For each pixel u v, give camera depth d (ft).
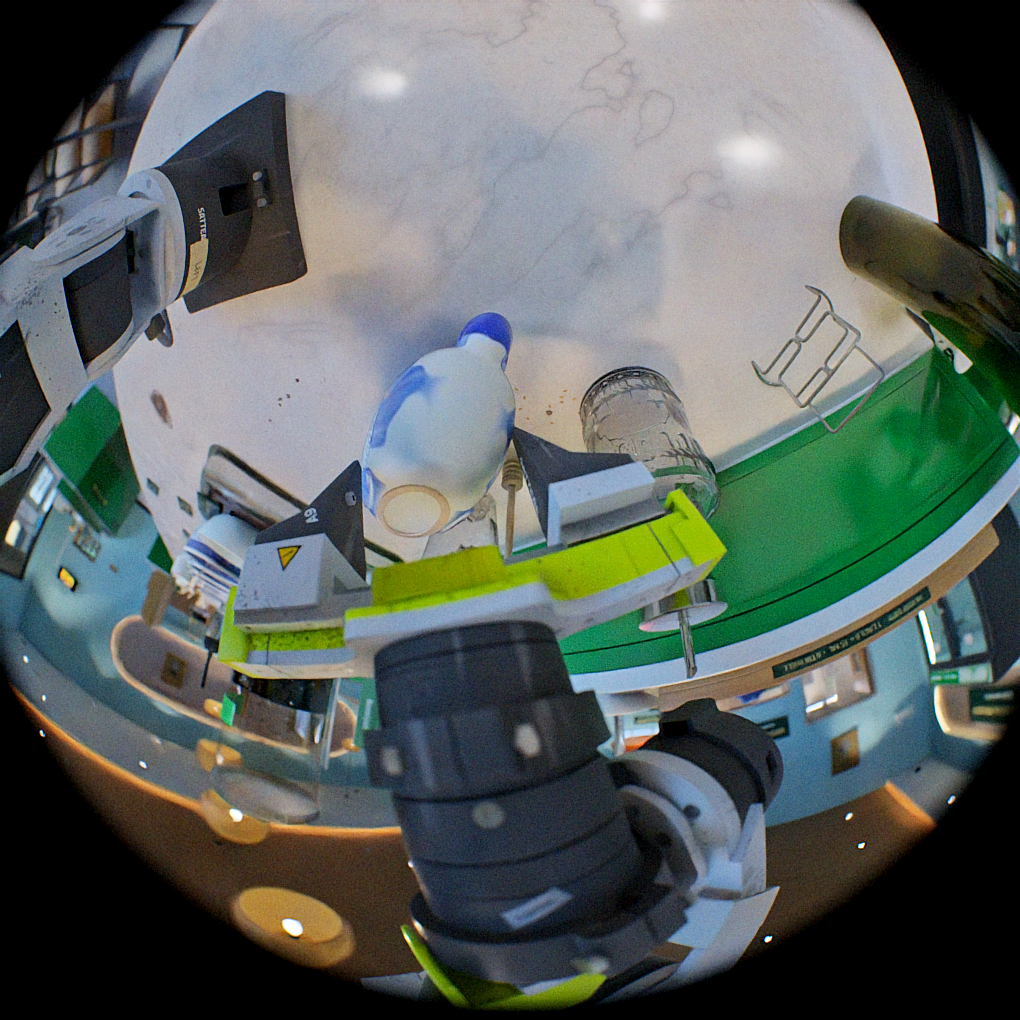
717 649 0.645
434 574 0.238
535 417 0.864
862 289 0.454
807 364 0.660
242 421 0.897
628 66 0.253
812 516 0.672
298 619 0.238
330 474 1.089
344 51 0.197
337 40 0.170
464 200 0.477
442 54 0.246
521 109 0.343
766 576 0.690
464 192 0.465
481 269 0.582
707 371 0.723
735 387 0.749
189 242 0.268
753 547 0.765
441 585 0.231
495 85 0.305
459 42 0.228
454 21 0.187
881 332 0.517
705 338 0.658
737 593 0.724
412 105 0.324
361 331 0.680
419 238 0.530
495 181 0.451
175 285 0.294
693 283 0.567
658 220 0.481
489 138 0.387
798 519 0.702
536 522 1.250
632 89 0.291
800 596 0.585
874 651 5.620
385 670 0.203
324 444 0.970
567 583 0.304
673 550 0.321
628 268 0.563
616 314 0.641
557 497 0.346
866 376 0.638
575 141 0.386
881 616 0.474
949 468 0.336
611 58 0.245
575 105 0.331
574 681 0.843
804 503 0.711
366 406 0.849
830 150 0.242
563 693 0.204
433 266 0.575
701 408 0.811
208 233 0.302
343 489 0.408
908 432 0.498
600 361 0.730
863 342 0.561
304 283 0.576
